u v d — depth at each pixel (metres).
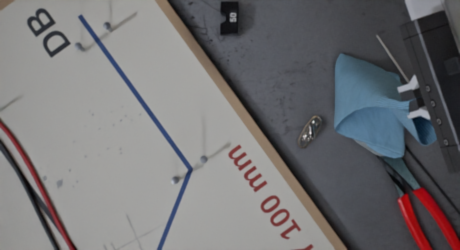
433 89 0.750
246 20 0.993
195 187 0.971
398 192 0.979
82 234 0.968
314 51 0.992
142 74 0.974
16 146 0.966
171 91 0.974
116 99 0.973
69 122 0.972
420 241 0.975
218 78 0.975
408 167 0.989
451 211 0.988
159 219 0.969
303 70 0.992
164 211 0.970
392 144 0.968
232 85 0.991
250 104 0.990
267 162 0.972
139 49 0.975
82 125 0.972
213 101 0.974
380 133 0.971
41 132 0.971
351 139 0.990
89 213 0.969
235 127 0.973
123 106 0.973
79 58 0.974
